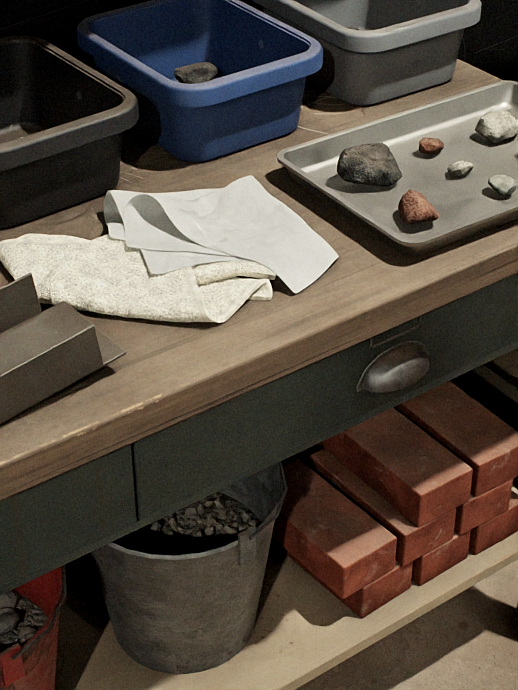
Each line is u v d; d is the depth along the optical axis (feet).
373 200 4.898
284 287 4.429
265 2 5.694
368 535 5.654
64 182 4.777
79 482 4.097
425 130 5.348
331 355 4.534
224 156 5.204
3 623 5.061
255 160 5.175
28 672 4.748
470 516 5.887
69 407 3.904
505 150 5.221
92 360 3.917
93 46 5.255
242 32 5.562
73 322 4.129
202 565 5.043
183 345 4.159
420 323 4.739
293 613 5.794
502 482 5.909
